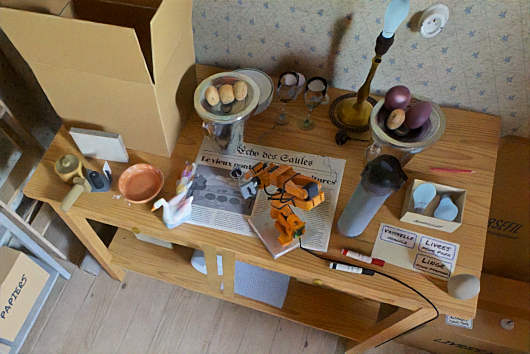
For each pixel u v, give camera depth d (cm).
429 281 90.7
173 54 92.4
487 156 101.5
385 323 123.2
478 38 91.8
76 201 109.0
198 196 105.6
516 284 138.6
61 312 184.8
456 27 91.2
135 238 170.3
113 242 170.6
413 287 90.5
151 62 112.8
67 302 186.5
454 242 93.6
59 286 190.0
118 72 86.3
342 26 100.0
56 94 102.6
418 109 84.7
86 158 114.4
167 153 109.8
